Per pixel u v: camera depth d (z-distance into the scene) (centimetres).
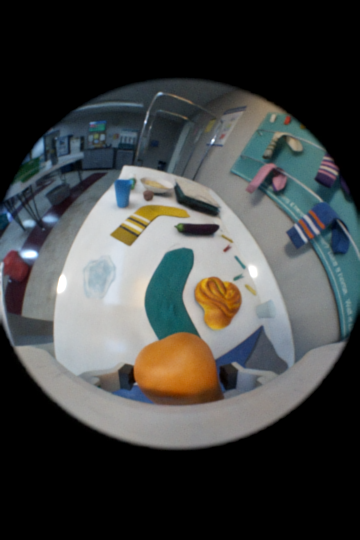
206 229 36.8
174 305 21.1
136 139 181.0
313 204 14.5
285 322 23.6
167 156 284.0
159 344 5.9
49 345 28.4
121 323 15.9
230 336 21.8
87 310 14.2
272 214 35.0
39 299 41.6
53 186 110.8
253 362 17.7
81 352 9.5
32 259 48.8
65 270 15.3
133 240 26.3
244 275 37.3
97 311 15.1
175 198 51.0
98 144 141.8
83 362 8.5
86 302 14.9
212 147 65.0
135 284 21.1
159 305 20.0
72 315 12.2
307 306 19.3
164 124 158.8
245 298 31.0
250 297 32.2
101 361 10.4
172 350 5.0
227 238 45.6
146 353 5.1
